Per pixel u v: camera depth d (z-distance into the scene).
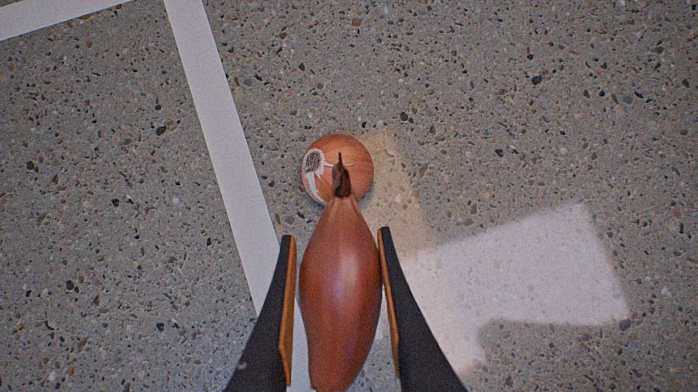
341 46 0.562
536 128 0.532
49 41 0.583
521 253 0.508
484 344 0.493
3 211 0.547
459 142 0.533
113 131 0.558
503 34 0.554
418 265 0.511
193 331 0.511
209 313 0.513
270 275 0.517
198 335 0.510
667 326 0.487
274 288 0.172
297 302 0.511
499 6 0.561
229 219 0.531
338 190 0.189
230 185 0.538
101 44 0.579
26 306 0.525
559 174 0.521
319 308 0.185
